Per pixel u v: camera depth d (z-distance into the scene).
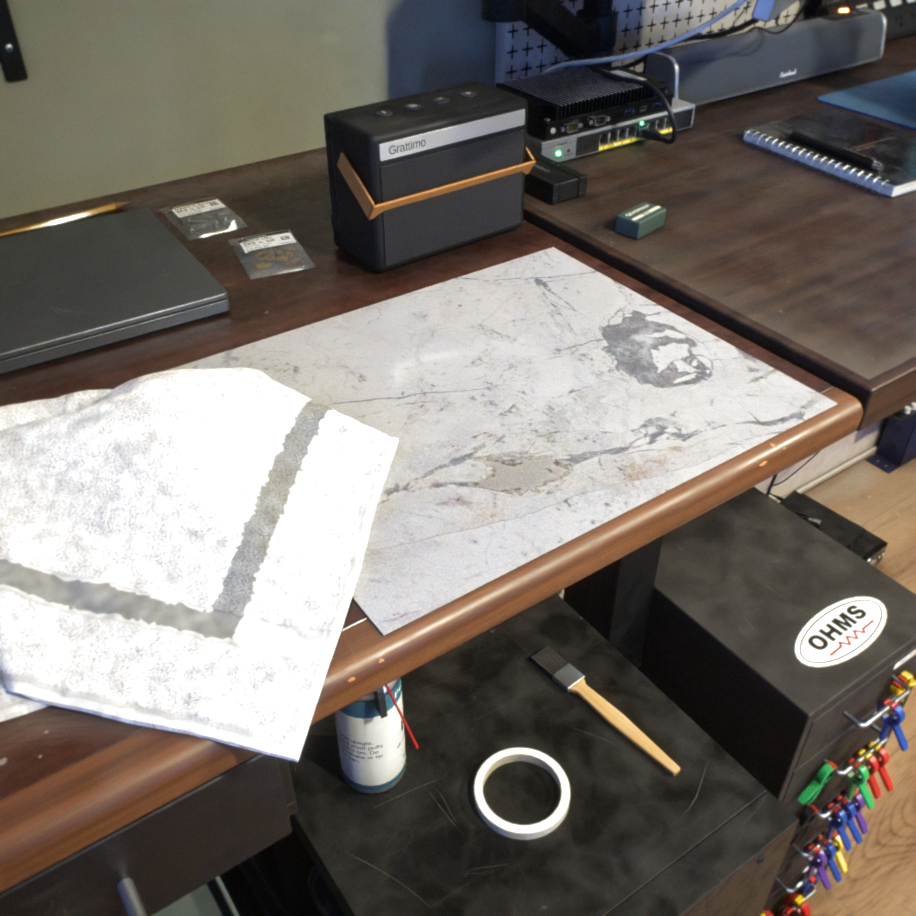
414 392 0.663
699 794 0.885
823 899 1.573
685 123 1.102
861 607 1.211
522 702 0.971
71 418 0.550
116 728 0.437
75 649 0.463
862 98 1.199
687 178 0.983
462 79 1.214
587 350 0.709
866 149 1.012
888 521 2.343
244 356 0.703
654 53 1.130
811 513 2.210
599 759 0.916
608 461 0.598
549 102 0.995
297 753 0.430
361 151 0.752
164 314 0.728
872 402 0.667
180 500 0.521
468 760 0.915
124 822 0.423
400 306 0.766
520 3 0.946
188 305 0.735
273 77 1.066
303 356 0.703
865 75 1.290
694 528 1.336
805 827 1.345
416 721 0.952
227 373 0.613
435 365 0.692
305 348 0.712
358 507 0.557
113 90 0.973
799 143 1.028
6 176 0.956
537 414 0.641
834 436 0.650
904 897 1.576
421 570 0.519
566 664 1.002
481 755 0.920
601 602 1.225
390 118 0.768
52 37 0.916
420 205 0.796
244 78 1.047
